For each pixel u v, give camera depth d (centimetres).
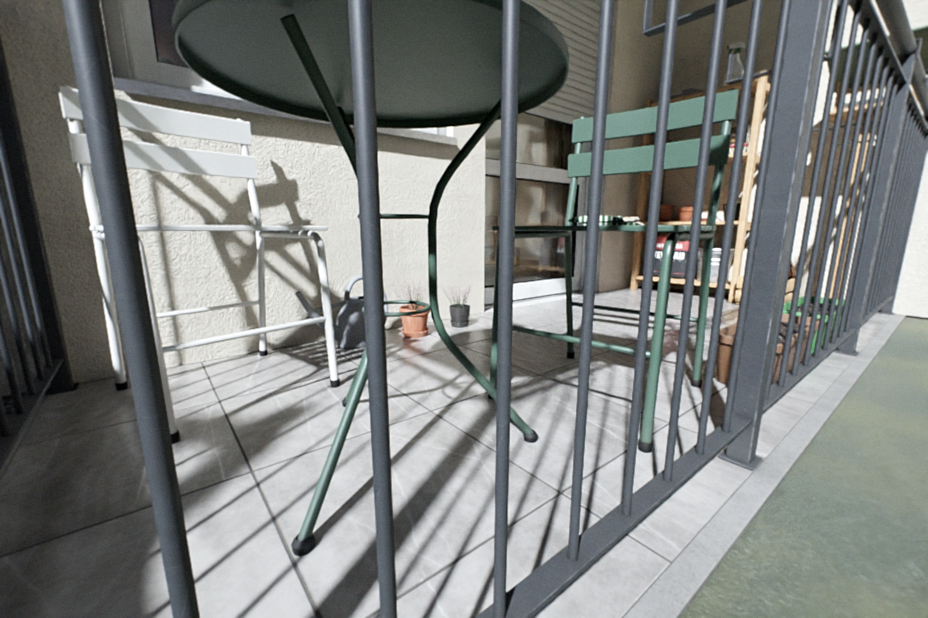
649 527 61.1
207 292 134.7
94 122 14.9
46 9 102.9
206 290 134.5
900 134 143.8
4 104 97.2
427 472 74.8
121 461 78.4
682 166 105.8
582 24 237.6
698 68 270.6
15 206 94.6
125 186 15.8
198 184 128.6
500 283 30.2
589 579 52.1
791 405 103.1
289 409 100.8
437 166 183.3
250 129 135.1
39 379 93.8
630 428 47.7
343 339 150.1
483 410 100.3
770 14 237.8
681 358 52.7
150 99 118.1
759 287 71.3
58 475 73.9
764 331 71.6
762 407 76.0
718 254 253.2
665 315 77.1
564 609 48.0
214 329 137.7
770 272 69.8
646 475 73.9
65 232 111.4
